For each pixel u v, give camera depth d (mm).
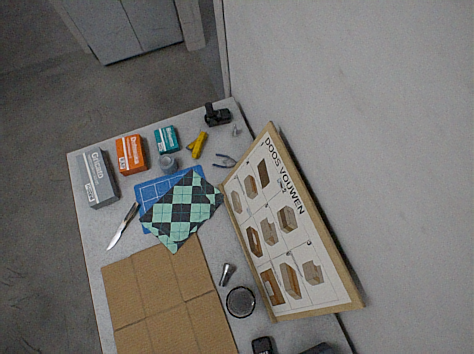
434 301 353
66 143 1905
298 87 514
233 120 1012
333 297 573
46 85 2092
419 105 266
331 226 612
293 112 583
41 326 1494
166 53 2183
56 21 2340
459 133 236
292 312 697
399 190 341
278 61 560
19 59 2193
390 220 384
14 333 1482
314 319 773
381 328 548
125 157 921
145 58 2169
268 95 703
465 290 295
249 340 757
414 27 240
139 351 744
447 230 289
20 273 1596
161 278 812
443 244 302
